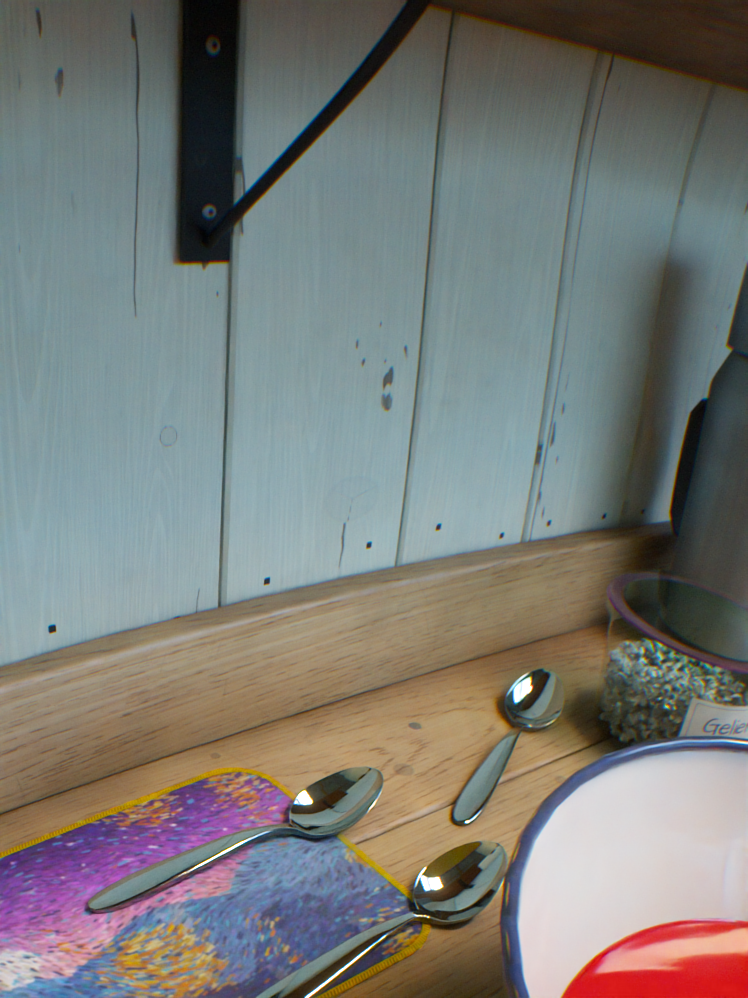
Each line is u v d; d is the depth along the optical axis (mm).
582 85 364
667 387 550
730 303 526
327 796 465
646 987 337
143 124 293
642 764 332
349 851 446
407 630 535
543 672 546
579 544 574
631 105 385
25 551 406
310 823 457
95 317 347
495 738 521
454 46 323
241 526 458
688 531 553
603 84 369
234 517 452
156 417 394
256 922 411
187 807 467
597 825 334
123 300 347
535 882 310
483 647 582
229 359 394
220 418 411
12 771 449
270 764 497
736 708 457
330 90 314
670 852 354
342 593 493
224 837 435
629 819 342
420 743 515
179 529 441
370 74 228
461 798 473
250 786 480
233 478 437
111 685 449
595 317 477
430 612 535
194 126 296
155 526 433
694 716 466
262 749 506
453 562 533
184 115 292
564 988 334
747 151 444
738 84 396
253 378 404
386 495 493
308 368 415
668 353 528
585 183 405
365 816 467
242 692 497
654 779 338
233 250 355
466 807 468
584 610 617
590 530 604
